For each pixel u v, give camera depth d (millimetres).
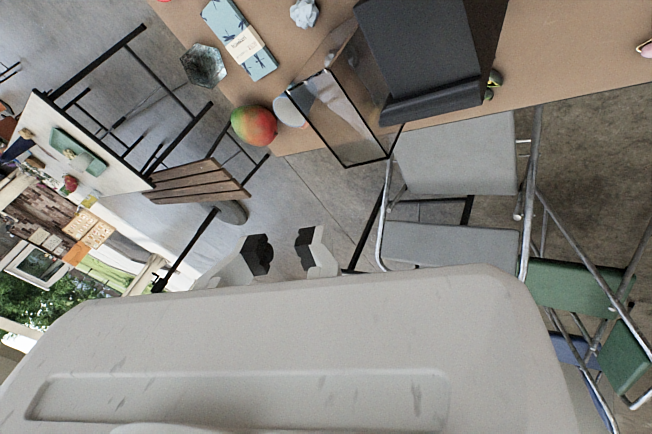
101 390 111
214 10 586
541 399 68
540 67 448
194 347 112
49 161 2105
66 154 1663
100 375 115
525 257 852
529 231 858
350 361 92
